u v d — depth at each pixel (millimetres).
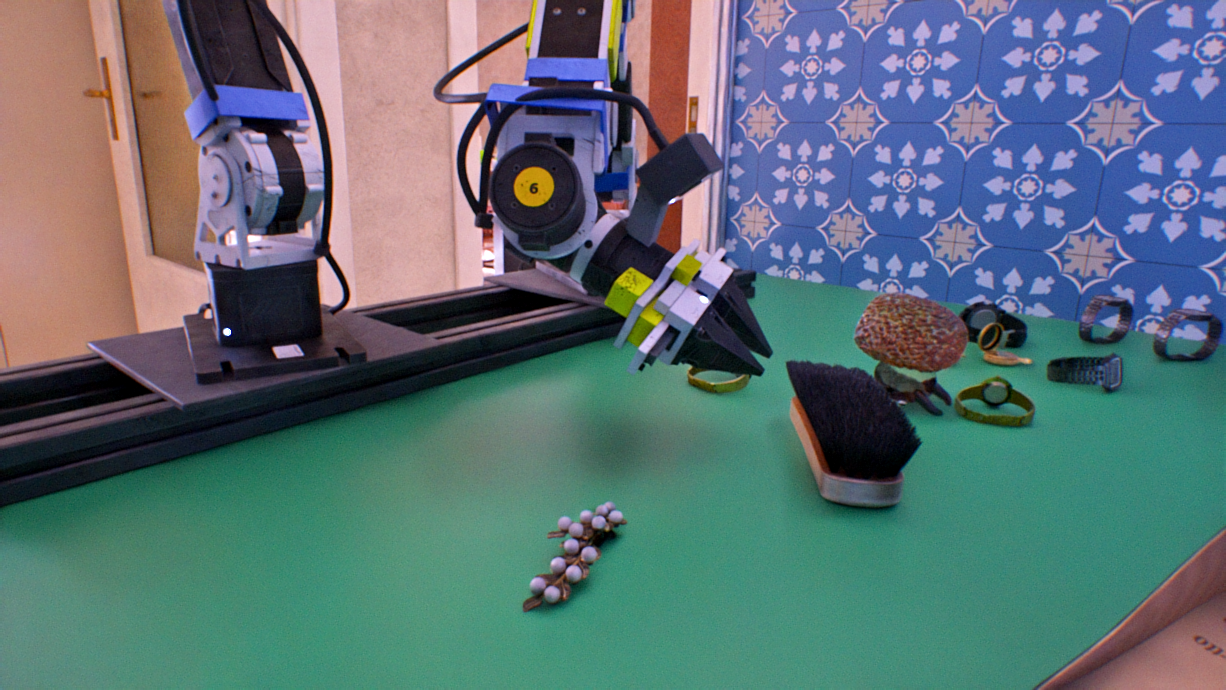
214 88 563
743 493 511
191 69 598
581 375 752
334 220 1442
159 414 536
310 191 626
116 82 1889
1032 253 1022
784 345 870
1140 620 317
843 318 1002
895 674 342
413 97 1528
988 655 355
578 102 532
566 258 572
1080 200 974
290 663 343
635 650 355
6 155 1946
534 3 639
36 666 339
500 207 493
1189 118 886
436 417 637
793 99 1213
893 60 1098
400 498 497
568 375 752
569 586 390
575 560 406
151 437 541
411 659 347
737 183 1310
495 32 6828
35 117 1974
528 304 991
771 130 1249
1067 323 993
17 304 2023
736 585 407
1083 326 889
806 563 429
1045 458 574
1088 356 775
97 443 510
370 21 1431
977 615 385
